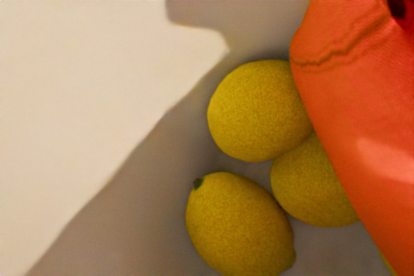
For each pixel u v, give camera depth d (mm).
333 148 133
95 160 251
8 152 205
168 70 262
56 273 214
